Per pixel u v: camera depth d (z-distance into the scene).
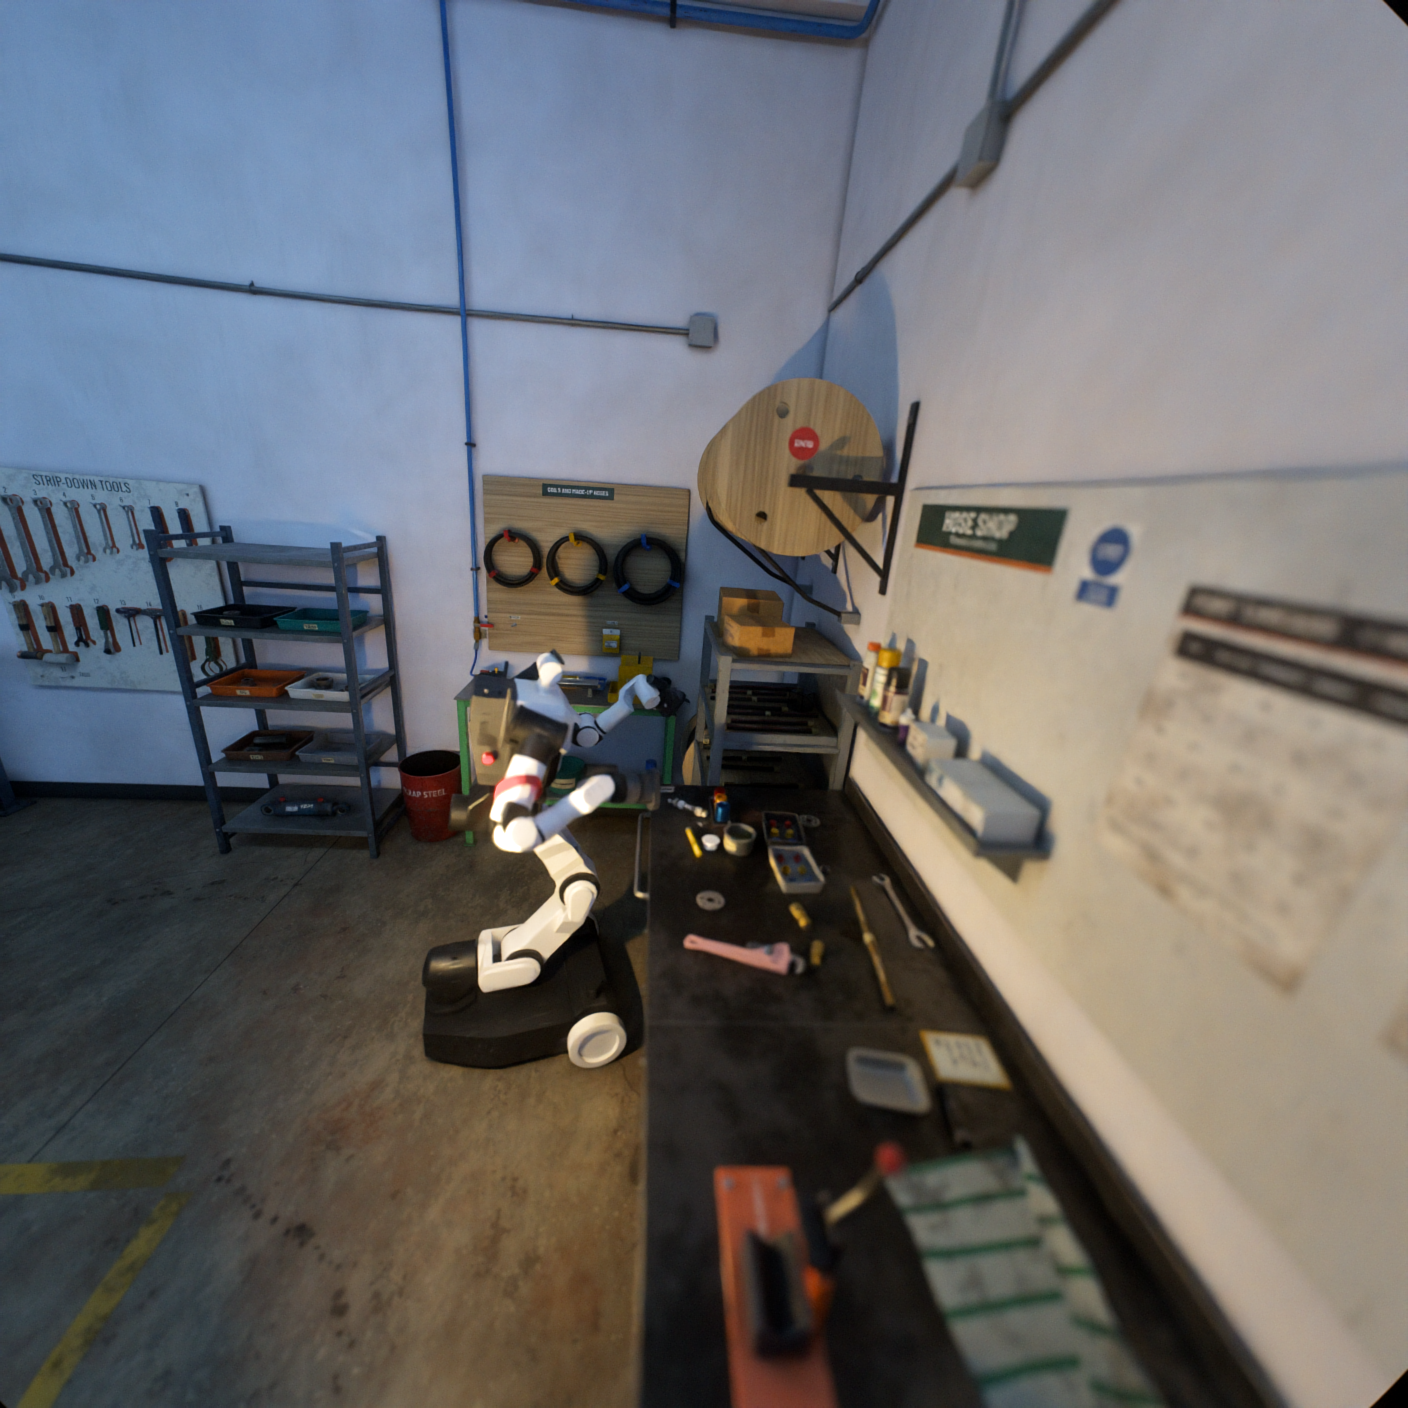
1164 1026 0.787
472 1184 1.589
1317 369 0.666
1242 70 0.783
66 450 2.675
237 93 2.293
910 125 1.841
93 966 2.195
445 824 3.064
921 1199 0.849
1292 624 0.656
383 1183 1.580
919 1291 0.754
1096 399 0.982
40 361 2.559
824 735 2.141
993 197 1.338
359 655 3.056
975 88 1.458
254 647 3.016
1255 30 0.769
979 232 1.387
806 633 2.425
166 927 2.389
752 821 1.827
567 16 2.256
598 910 2.667
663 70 2.318
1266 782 0.674
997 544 1.217
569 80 2.315
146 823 3.059
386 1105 1.770
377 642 3.038
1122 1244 0.825
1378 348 0.615
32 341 2.534
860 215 2.270
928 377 1.608
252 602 2.938
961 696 1.332
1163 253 0.875
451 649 3.069
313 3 2.219
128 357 2.564
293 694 2.674
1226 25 0.810
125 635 2.932
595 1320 1.357
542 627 3.032
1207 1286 0.746
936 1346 0.710
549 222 2.462
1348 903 0.598
